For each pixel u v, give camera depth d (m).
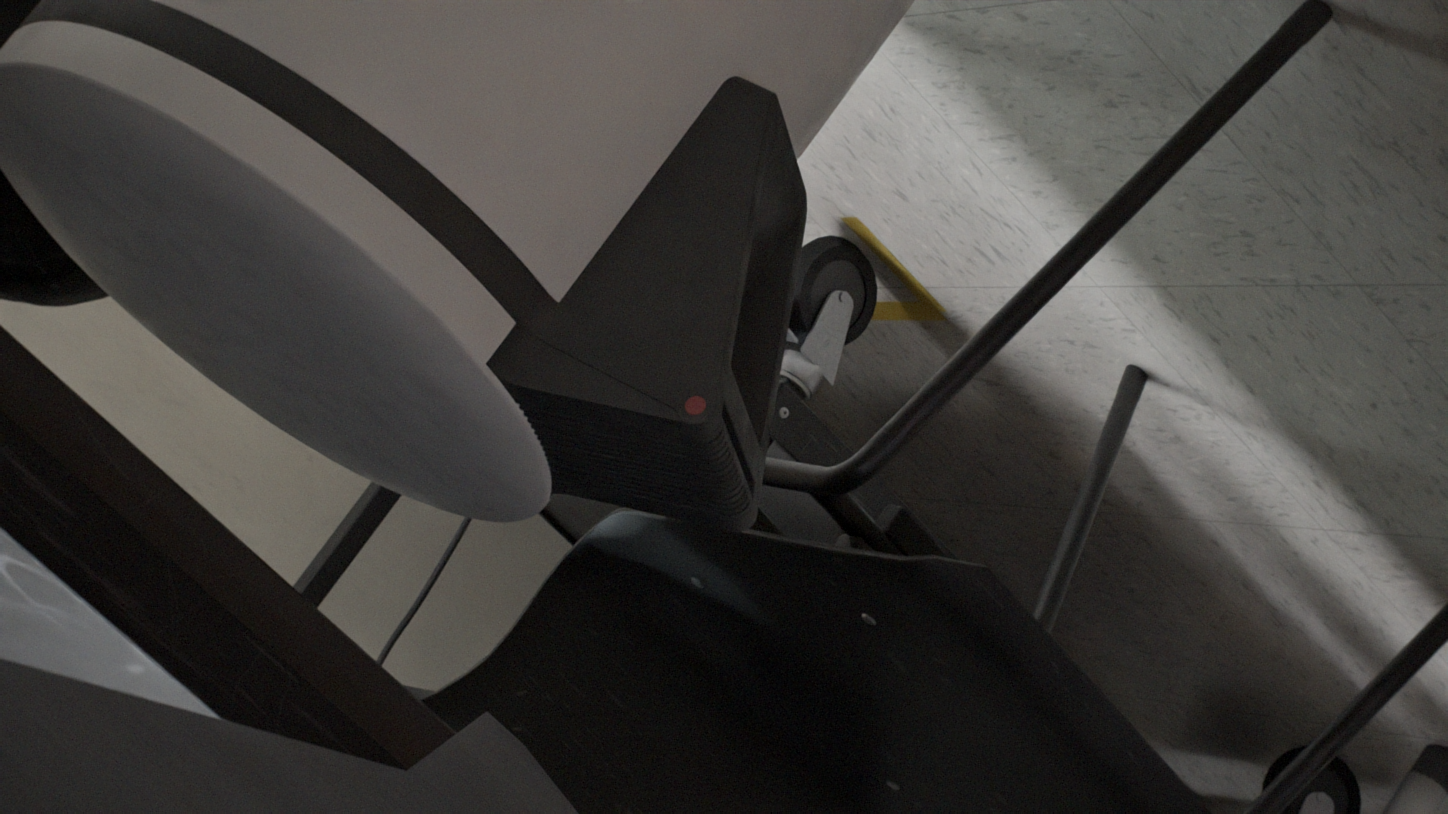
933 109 2.912
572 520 3.696
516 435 1.790
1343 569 3.167
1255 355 2.933
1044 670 2.434
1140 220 2.859
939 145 2.957
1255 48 2.548
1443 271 2.648
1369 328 2.784
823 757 2.797
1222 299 2.887
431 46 1.736
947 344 3.270
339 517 3.690
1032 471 3.393
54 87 1.767
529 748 2.725
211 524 1.684
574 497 3.632
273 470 3.652
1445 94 2.454
